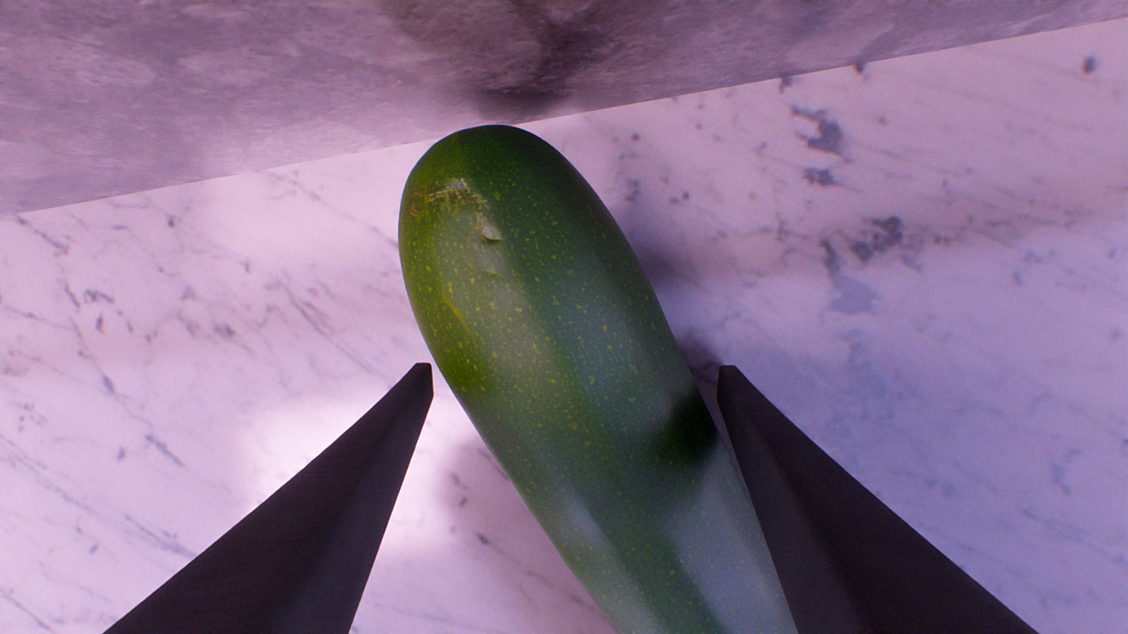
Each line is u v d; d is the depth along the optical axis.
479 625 0.187
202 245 0.199
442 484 0.189
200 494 0.199
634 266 0.145
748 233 0.178
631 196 0.182
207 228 0.199
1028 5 0.150
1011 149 0.169
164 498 0.200
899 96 0.173
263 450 0.196
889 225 0.173
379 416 0.131
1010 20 0.157
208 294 0.199
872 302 0.173
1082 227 0.167
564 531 0.143
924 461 0.171
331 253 0.194
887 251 0.173
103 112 0.140
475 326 0.134
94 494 0.203
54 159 0.164
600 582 0.144
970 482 0.170
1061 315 0.167
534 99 0.168
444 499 0.188
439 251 0.135
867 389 0.173
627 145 0.182
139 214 0.202
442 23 0.122
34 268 0.207
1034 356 0.168
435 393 0.189
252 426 0.197
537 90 0.162
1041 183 0.168
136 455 0.202
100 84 0.127
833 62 0.170
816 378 0.175
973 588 0.082
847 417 0.174
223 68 0.128
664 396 0.140
